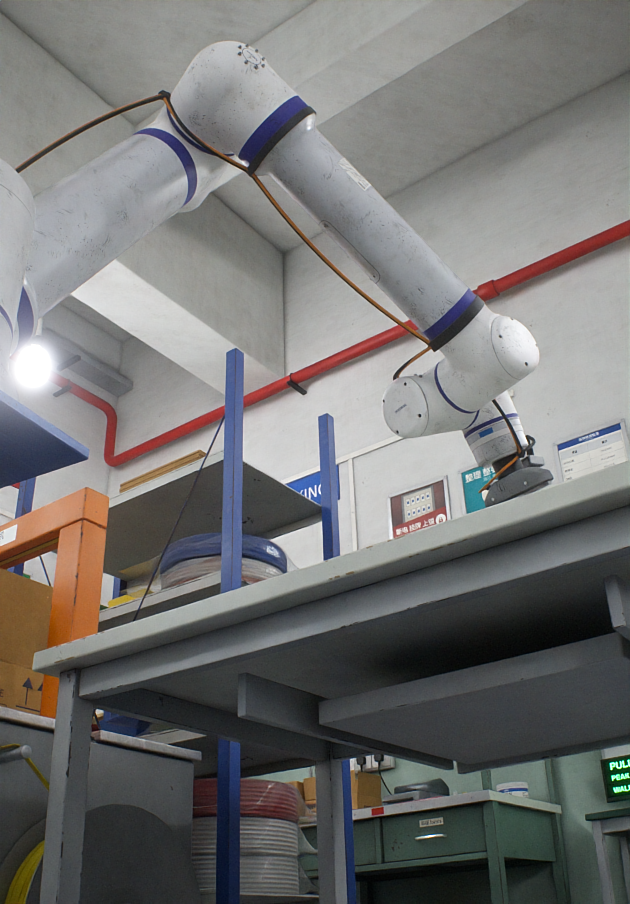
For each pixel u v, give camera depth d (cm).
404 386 140.5
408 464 430.2
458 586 98.7
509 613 117.6
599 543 90.6
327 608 108.5
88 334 601.5
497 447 148.5
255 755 222.0
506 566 96.1
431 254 131.3
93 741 164.9
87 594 182.3
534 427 395.4
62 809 121.0
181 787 179.0
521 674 109.9
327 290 517.2
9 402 71.9
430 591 100.7
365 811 300.6
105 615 225.9
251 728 160.3
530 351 133.4
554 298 416.8
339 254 523.7
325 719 124.7
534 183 453.3
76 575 182.0
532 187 453.0
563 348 402.7
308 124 127.3
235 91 123.8
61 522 192.5
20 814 146.5
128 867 147.9
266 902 207.6
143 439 567.1
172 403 563.7
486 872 328.1
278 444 490.3
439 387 139.2
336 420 471.0
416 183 508.0
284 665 133.7
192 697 147.9
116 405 601.1
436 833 286.1
